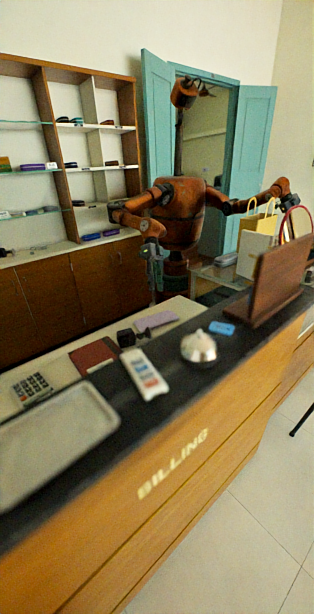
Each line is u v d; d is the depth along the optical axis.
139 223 1.032
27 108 1.529
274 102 2.680
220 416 0.611
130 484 0.437
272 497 1.076
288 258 0.552
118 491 0.418
